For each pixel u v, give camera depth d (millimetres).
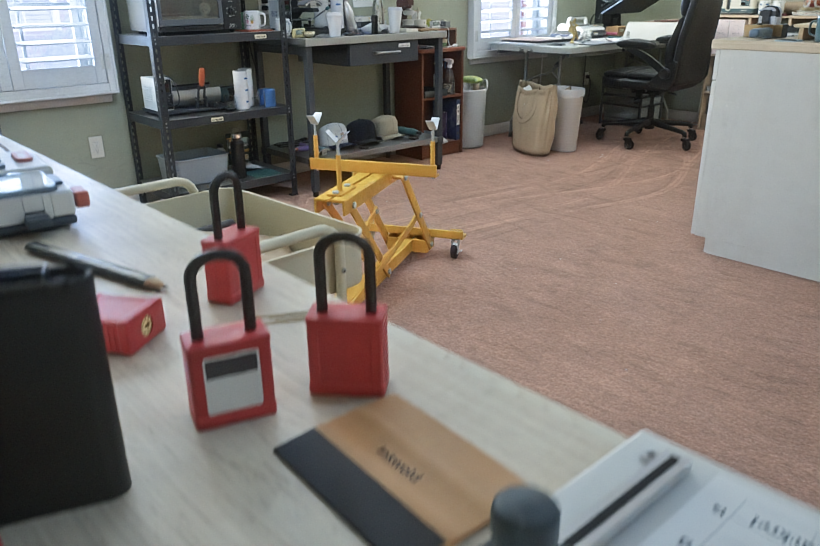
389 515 288
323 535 283
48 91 3552
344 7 4310
